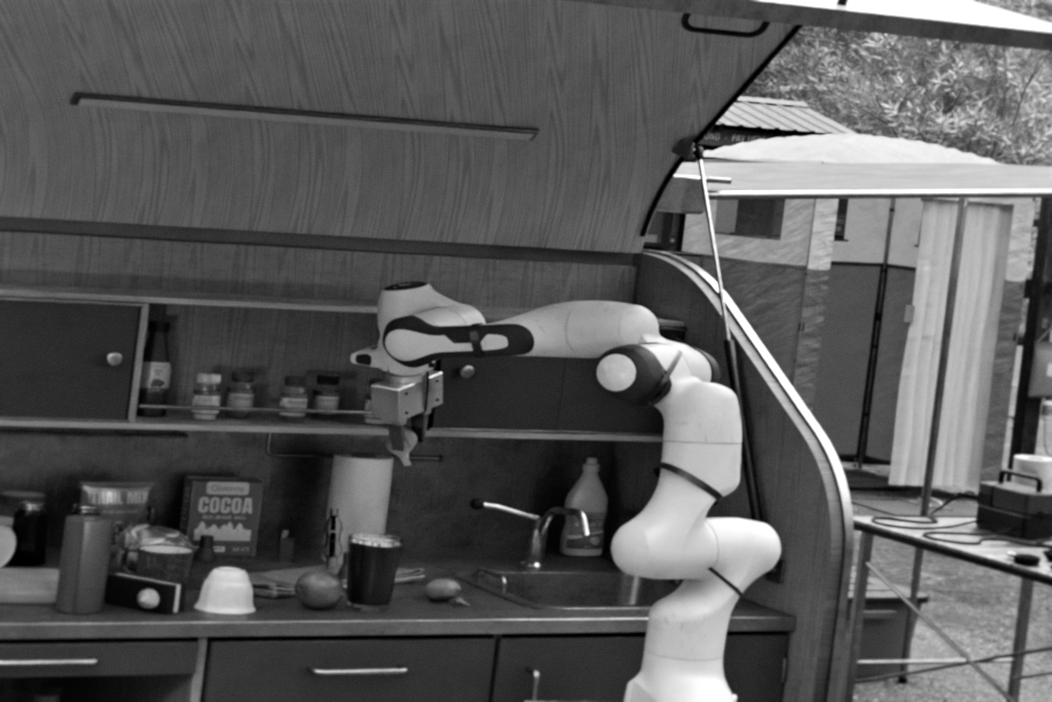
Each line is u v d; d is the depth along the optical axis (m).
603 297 4.592
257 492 4.235
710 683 3.528
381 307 3.928
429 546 4.479
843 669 6.781
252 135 4.173
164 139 4.130
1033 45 3.422
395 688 3.742
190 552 3.824
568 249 4.579
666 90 4.277
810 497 4.010
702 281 4.429
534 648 3.832
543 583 4.259
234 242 4.318
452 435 4.250
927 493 7.186
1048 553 5.989
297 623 3.662
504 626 3.799
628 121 4.344
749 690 3.992
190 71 3.987
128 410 4.036
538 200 4.465
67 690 4.191
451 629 3.763
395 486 4.445
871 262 12.811
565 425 4.343
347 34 3.970
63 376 3.976
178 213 4.228
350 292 4.389
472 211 4.431
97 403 4.002
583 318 3.692
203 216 4.247
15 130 4.031
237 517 4.224
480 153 4.345
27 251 4.152
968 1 3.724
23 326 3.945
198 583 3.925
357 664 3.715
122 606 3.682
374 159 4.291
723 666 3.970
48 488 4.190
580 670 3.867
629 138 4.395
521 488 4.546
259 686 3.654
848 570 3.947
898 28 3.331
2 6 3.754
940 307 11.647
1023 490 6.418
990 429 11.772
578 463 4.590
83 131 4.071
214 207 4.248
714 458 3.548
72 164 4.113
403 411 3.947
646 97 4.286
